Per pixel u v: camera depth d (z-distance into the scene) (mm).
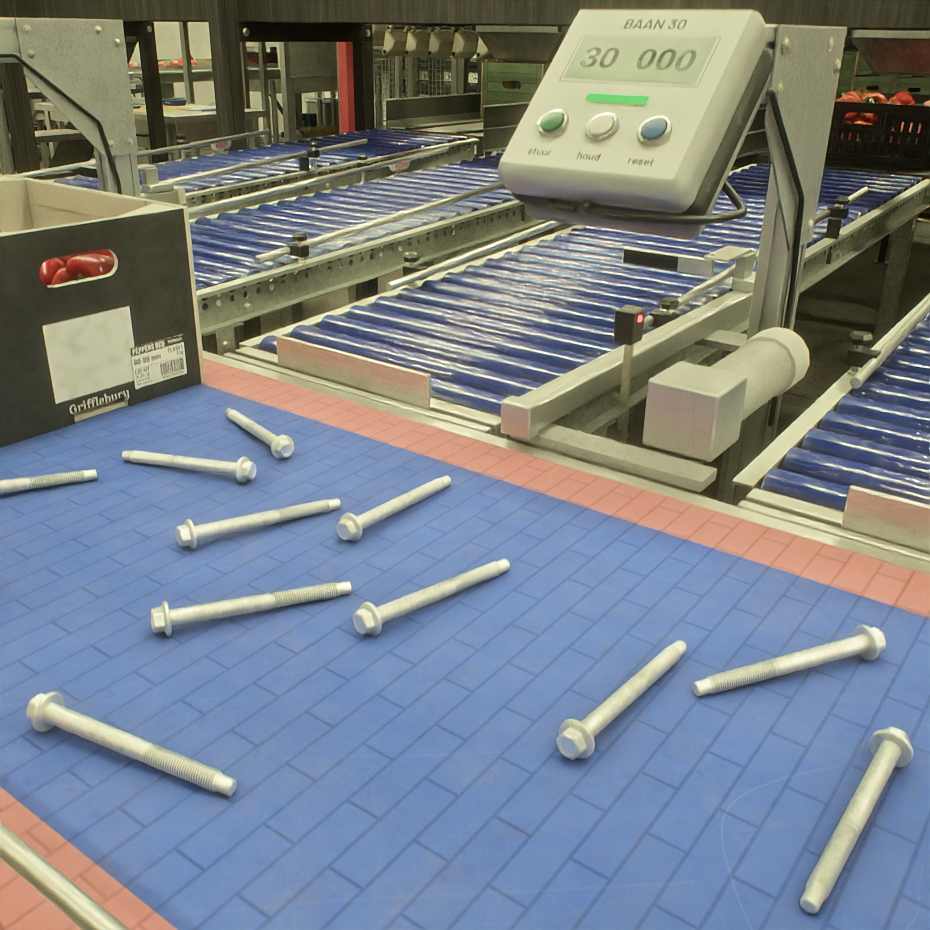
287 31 3222
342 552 831
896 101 3078
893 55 3059
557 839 539
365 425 1097
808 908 494
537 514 901
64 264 1166
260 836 538
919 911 498
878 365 1220
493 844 535
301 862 521
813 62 1146
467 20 2586
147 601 756
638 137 807
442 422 1121
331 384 1228
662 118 804
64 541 842
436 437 1068
